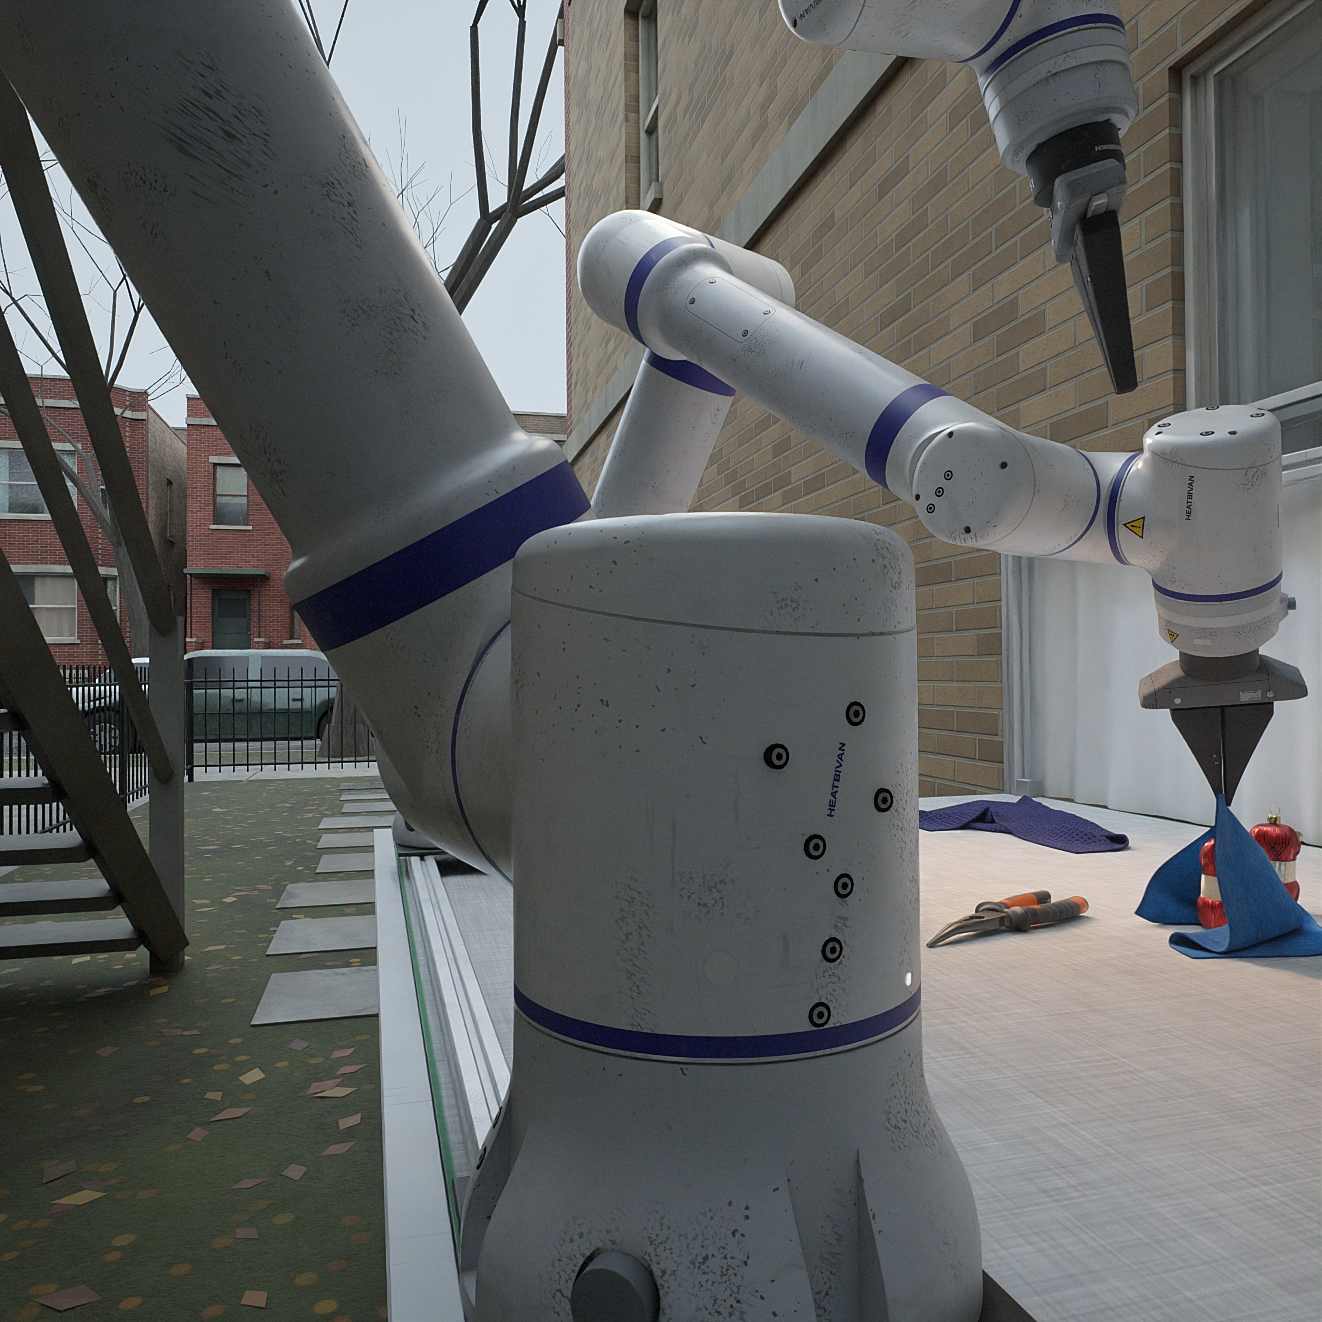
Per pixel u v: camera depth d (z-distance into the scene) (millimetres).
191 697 9430
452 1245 485
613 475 1372
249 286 441
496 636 459
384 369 458
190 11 423
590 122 7973
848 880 339
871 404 904
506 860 426
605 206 7414
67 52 420
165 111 424
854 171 3369
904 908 362
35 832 5422
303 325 446
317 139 450
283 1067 2569
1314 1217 498
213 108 427
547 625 357
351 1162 2067
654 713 332
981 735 2649
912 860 370
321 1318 1567
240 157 432
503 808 398
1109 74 699
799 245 3834
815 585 336
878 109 3198
